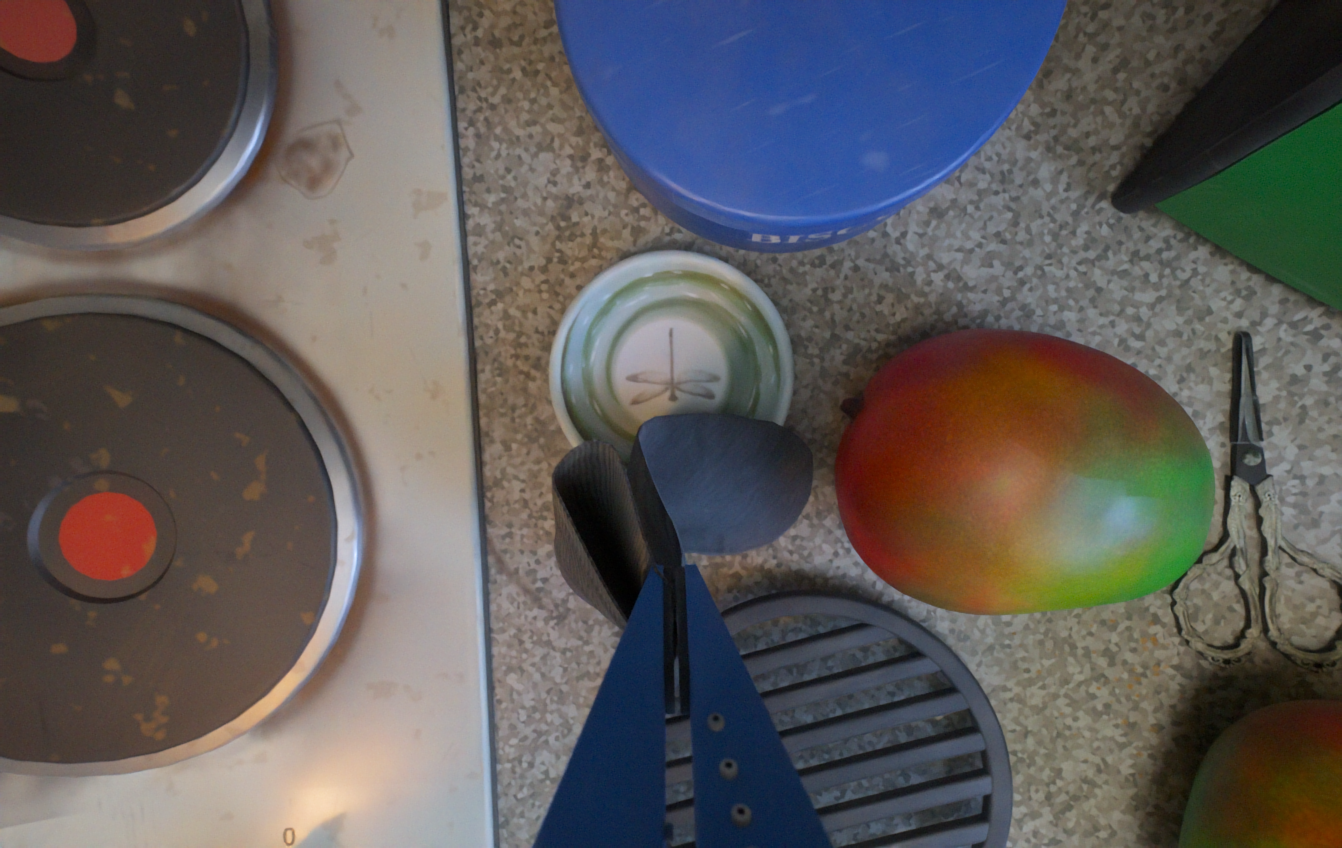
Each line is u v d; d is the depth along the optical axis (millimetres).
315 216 320
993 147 310
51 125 316
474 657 326
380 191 318
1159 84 306
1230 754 282
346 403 324
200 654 324
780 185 249
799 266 317
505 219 322
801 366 319
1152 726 319
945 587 253
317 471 318
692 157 250
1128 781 320
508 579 330
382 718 330
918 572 254
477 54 319
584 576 206
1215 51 305
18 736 329
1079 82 307
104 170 316
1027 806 323
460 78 320
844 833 328
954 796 309
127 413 320
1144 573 248
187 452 320
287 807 334
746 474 297
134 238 321
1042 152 309
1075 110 308
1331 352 308
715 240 310
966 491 236
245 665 323
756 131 248
